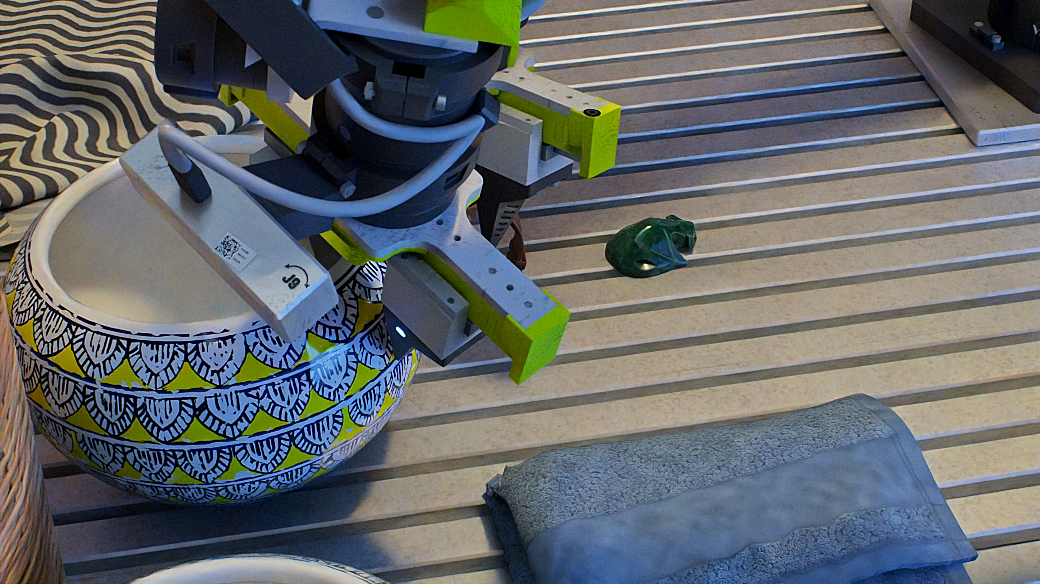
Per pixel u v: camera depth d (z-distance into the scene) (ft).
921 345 2.679
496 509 2.347
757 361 2.653
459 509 2.411
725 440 2.364
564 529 2.192
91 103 3.293
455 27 1.703
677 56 3.469
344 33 1.727
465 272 1.942
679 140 3.200
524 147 2.428
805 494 2.266
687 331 2.720
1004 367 2.625
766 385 2.604
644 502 2.262
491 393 2.605
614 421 2.544
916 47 3.399
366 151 1.846
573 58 3.473
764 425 2.407
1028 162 3.107
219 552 2.377
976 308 2.750
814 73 3.398
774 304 2.772
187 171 1.719
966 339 2.689
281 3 1.645
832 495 2.262
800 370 2.661
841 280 2.843
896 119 3.244
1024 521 2.348
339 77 1.719
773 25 3.571
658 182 3.082
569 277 2.866
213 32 1.692
